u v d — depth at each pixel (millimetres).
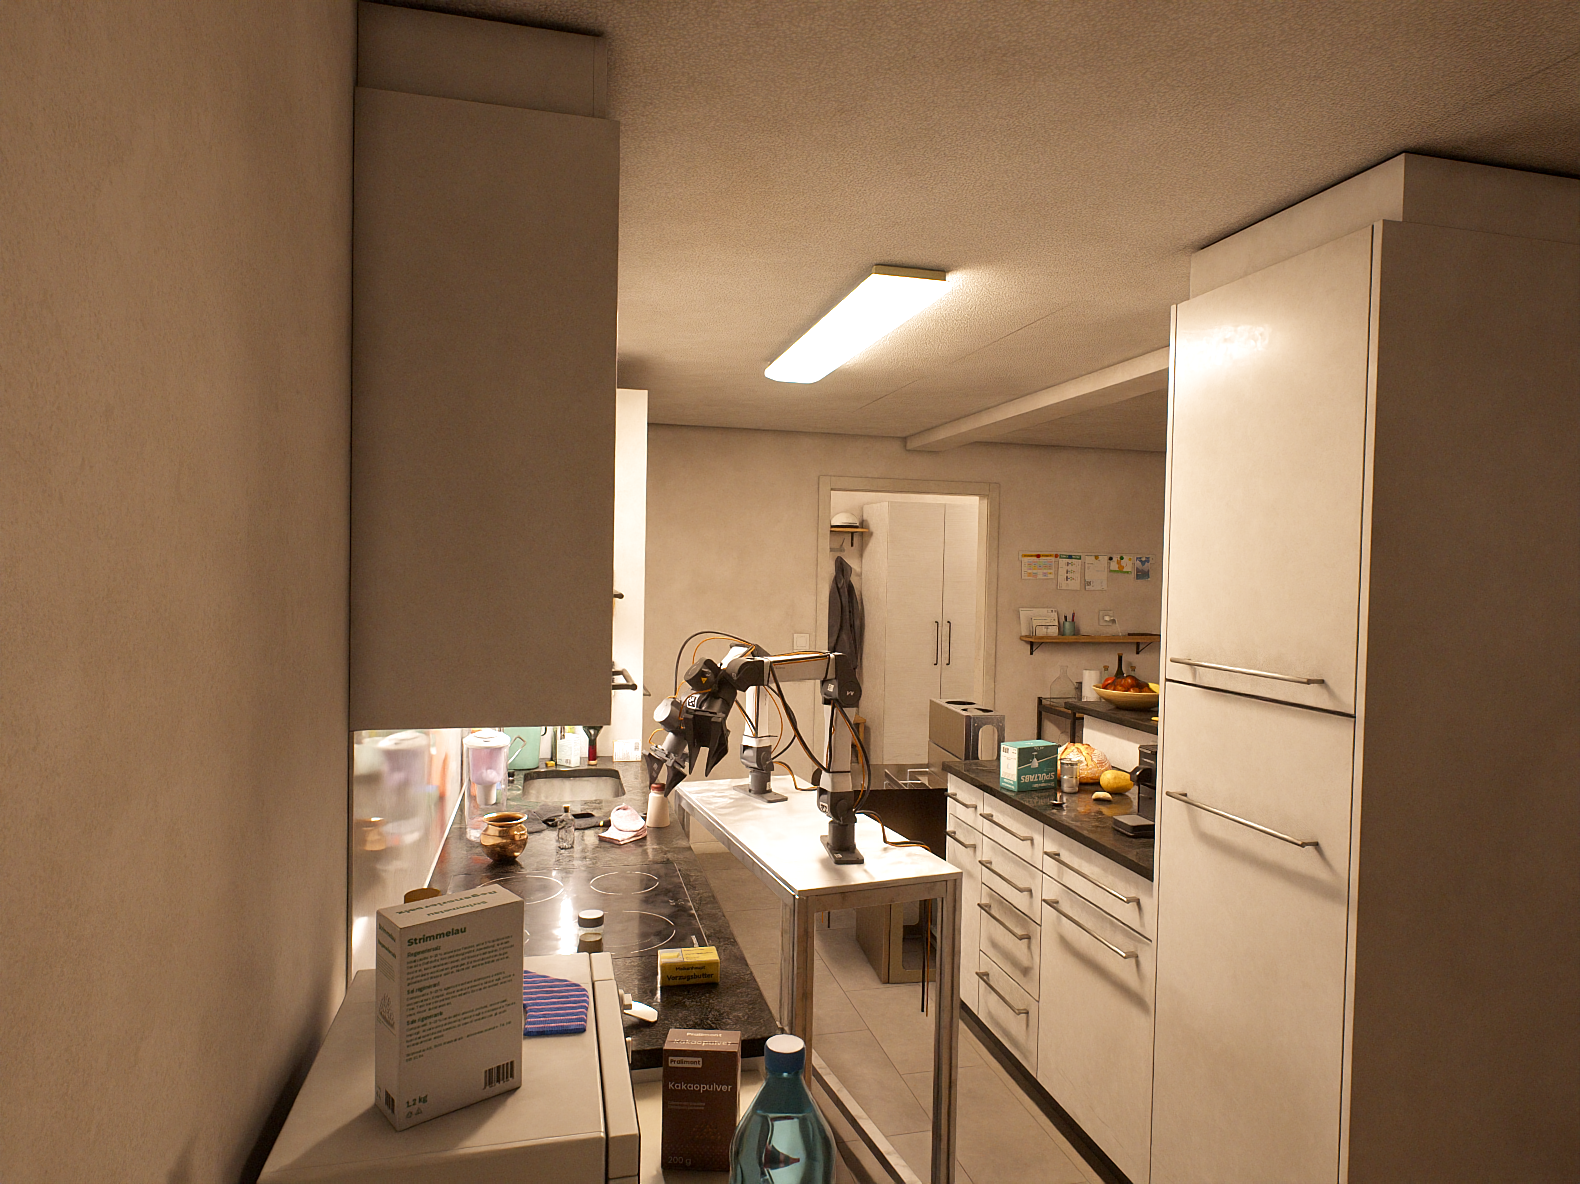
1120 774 2993
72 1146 545
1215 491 2046
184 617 701
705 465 5214
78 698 545
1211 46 1354
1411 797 1694
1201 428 2093
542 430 1322
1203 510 2083
